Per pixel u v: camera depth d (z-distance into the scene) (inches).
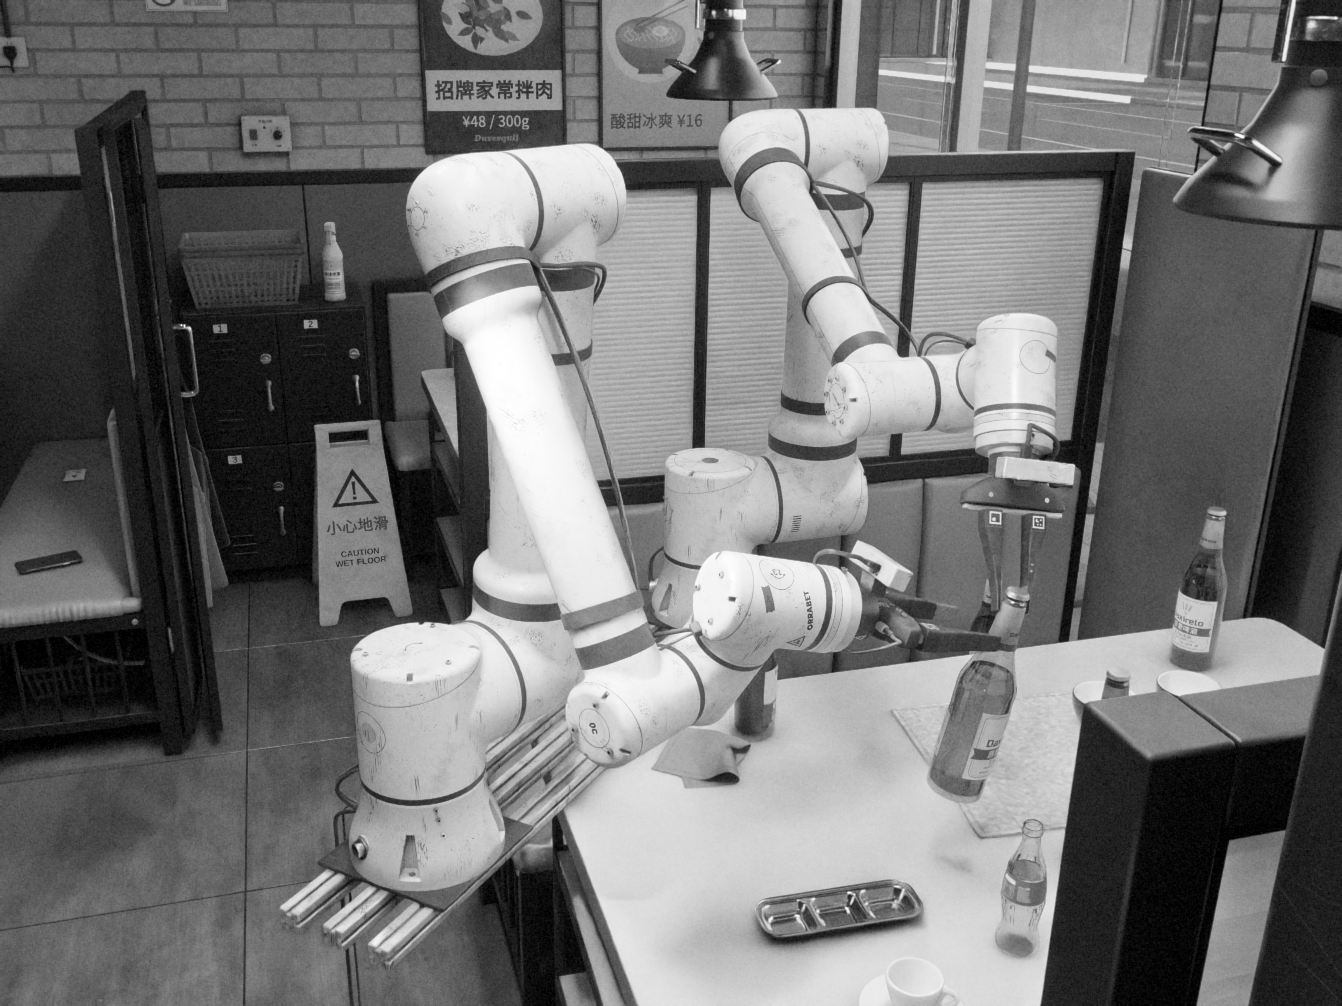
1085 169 102.80
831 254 73.51
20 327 167.35
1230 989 22.48
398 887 63.70
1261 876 21.73
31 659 136.84
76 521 142.82
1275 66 100.39
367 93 169.09
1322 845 16.19
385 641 63.95
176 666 129.02
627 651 55.29
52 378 170.56
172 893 112.14
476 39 170.28
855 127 82.02
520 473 55.33
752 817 72.32
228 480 164.82
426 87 170.64
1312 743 16.20
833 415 68.51
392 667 61.46
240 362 160.33
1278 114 60.77
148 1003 99.80
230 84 164.27
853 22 177.69
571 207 57.87
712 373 100.85
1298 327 90.26
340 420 166.26
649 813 72.57
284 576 173.46
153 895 111.86
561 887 79.42
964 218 102.14
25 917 108.99
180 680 129.61
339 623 161.38
